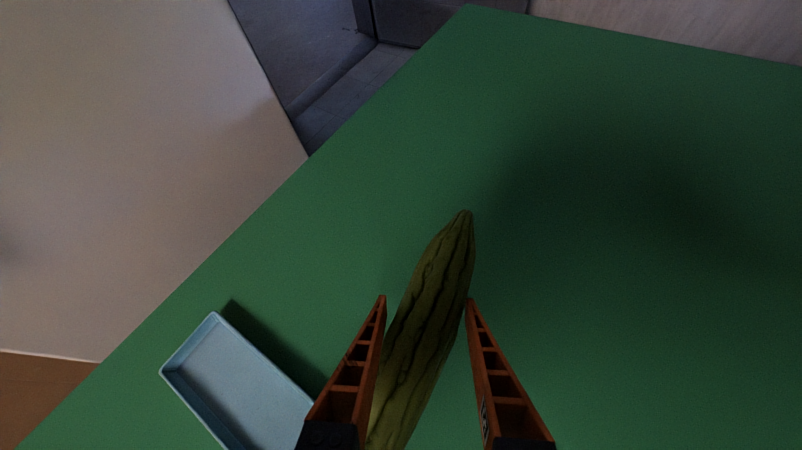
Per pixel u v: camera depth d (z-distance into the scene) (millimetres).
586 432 306
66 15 418
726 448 287
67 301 576
